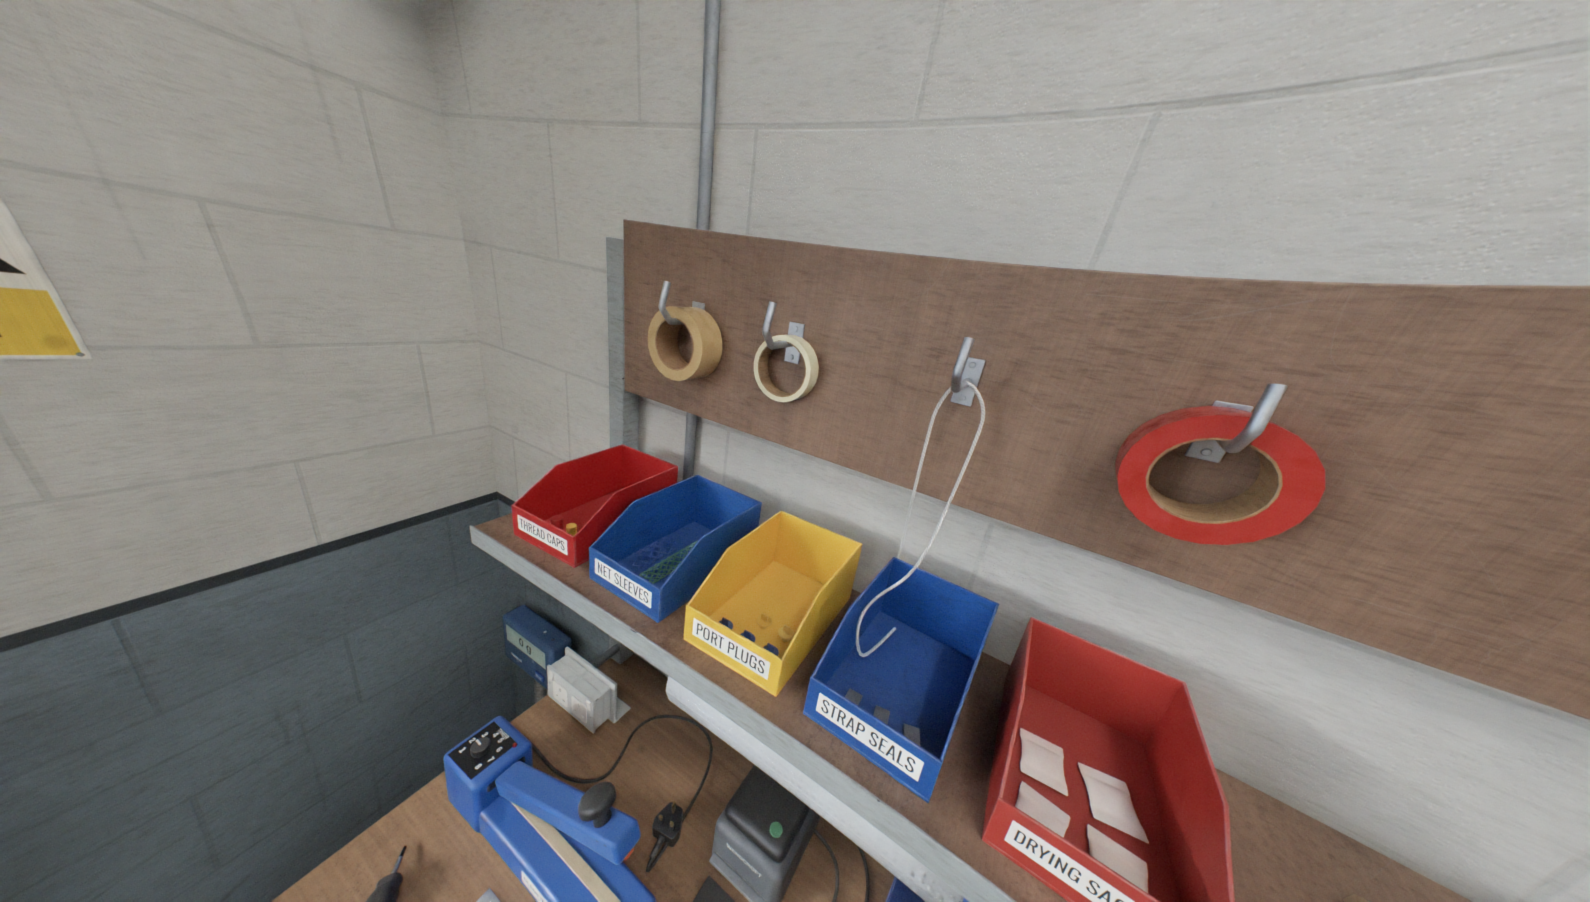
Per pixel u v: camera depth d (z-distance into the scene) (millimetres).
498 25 870
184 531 915
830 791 483
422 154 1008
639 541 748
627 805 884
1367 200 424
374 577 1172
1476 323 386
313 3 862
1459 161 404
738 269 688
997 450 566
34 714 880
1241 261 462
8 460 777
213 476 917
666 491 764
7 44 703
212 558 953
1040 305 506
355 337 1003
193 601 955
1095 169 496
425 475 1187
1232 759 576
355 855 799
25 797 911
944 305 555
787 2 609
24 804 914
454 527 1286
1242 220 456
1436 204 411
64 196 746
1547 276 400
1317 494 405
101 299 784
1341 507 440
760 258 665
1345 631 462
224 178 832
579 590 661
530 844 768
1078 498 536
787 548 754
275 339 919
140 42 760
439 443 1189
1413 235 419
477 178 1016
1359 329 409
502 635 1529
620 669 1144
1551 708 458
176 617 947
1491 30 389
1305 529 454
